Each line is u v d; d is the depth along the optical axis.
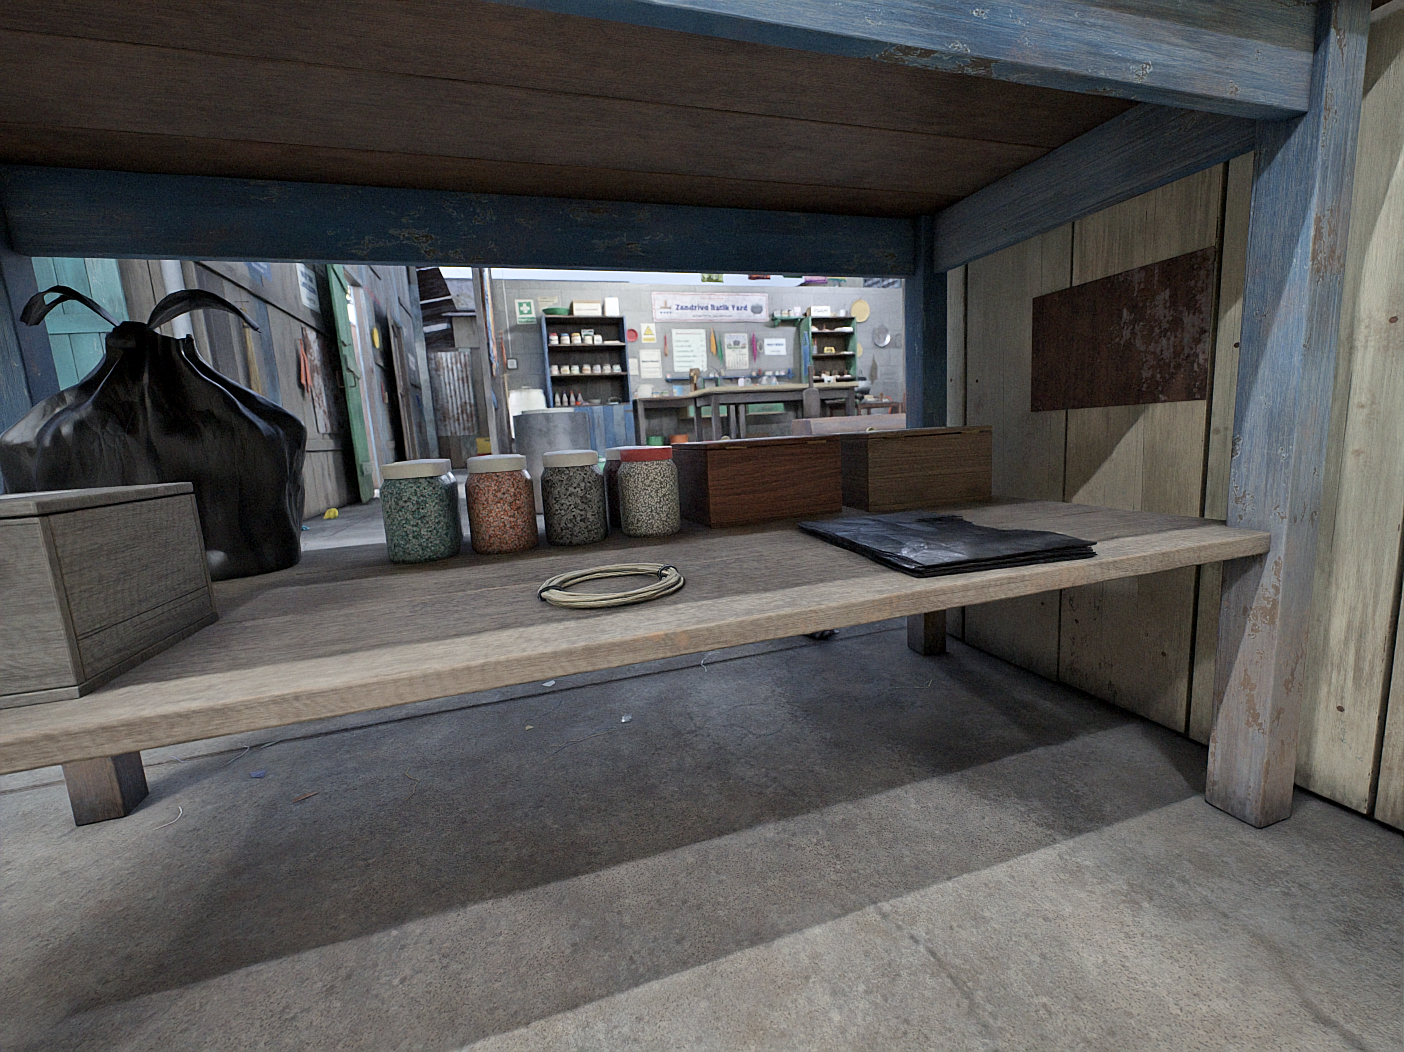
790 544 0.628
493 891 0.567
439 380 10.708
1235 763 0.601
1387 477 0.546
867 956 0.475
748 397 5.239
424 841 0.645
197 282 2.778
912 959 0.470
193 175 0.680
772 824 0.640
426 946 0.509
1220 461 0.674
